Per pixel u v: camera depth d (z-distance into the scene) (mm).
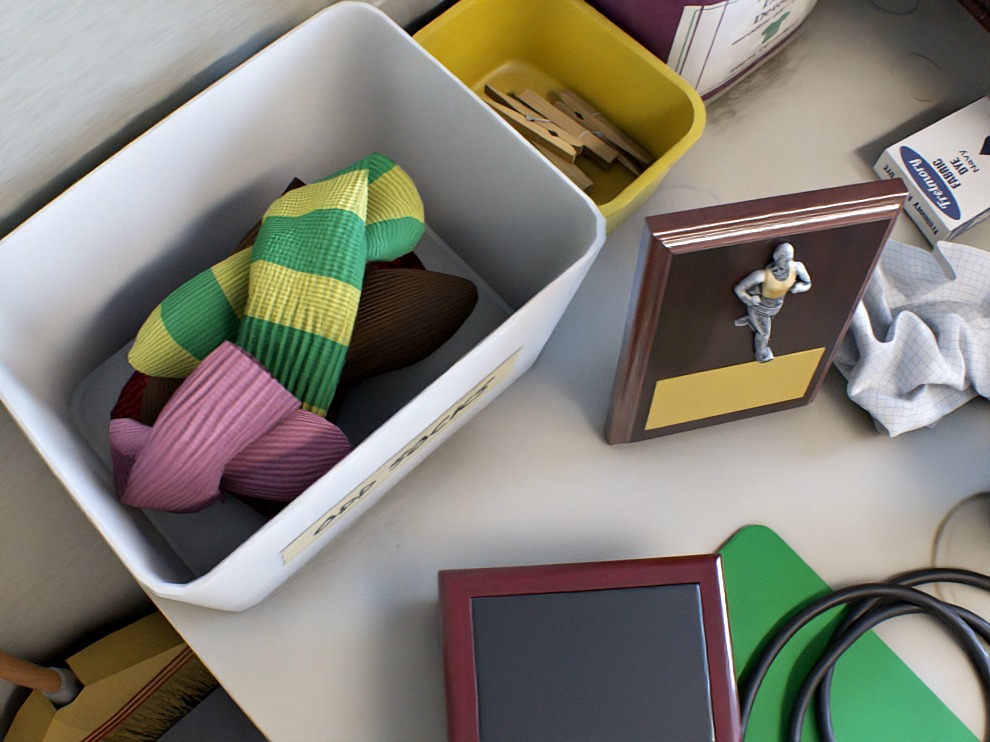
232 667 541
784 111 688
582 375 611
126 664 1002
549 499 584
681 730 477
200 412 459
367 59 559
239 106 528
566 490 586
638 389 541
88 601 998
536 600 496
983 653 552
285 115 561
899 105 697
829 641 553
